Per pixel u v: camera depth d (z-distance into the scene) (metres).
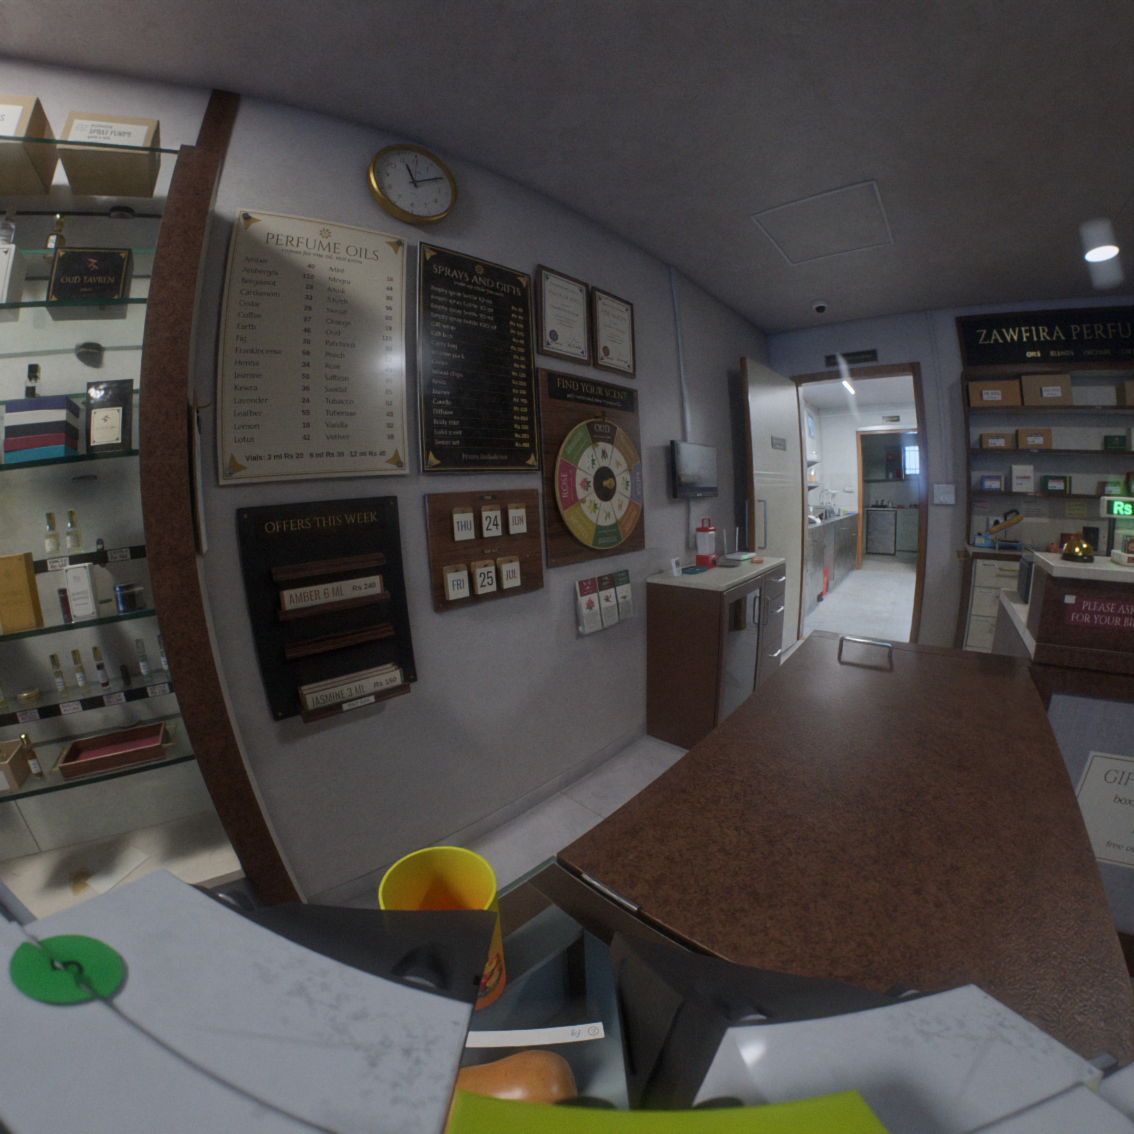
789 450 2.856
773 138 1.013
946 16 0.367
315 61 0.623
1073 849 0.210
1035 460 1.772
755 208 1.464
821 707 0.648
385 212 1.039
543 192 1.429
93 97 0.391
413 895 0.258
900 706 0.595
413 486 1.220
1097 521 1.489
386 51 0.654
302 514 0.992
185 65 0.477
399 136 1.008
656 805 0.473
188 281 0.556
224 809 0.659
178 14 0.346
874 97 0.706
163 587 0.598
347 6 0.486
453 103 0.900
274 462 0.929
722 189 1.362
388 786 1.196
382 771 1.183
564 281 1.526
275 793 0.955
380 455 1.123
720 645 1.777
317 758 1.045
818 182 1.203
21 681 0.513
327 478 1.045
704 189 1.376
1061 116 0.457
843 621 3.589
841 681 0.730
